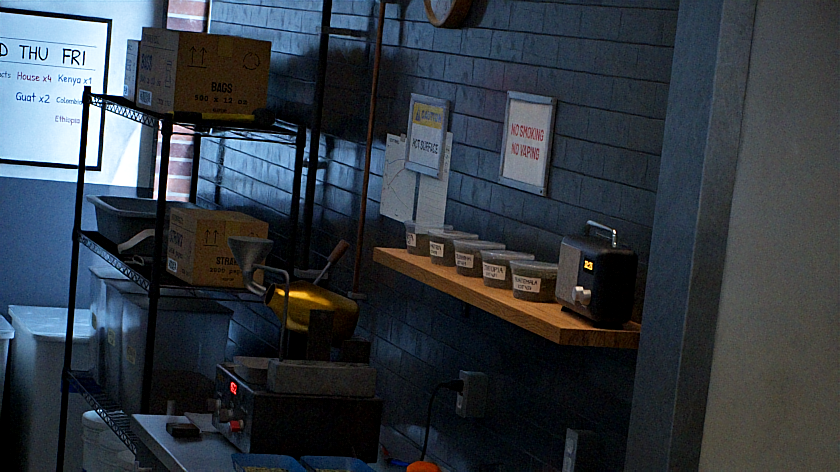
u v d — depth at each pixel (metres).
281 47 6.890
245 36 7.333
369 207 5.959
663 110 4.210
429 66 5.529
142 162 8.692
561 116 4.693
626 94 4.377
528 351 4.821
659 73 4.234
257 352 7.027
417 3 5.638
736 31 2.567
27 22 8.415
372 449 5.185
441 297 5.377
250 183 7.194
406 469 5.229
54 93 8.505
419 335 5.523
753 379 2.682
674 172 2.662
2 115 8.453
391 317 5.742
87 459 7.603
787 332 2.686
